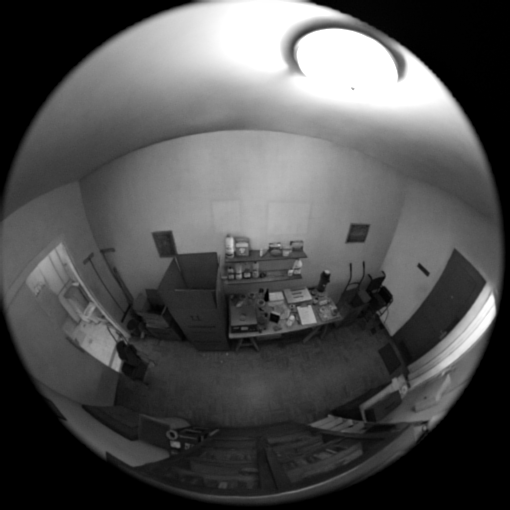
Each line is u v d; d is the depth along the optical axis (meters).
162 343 1.981
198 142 1.110
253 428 0.881
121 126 0.400
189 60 0.139
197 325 1.542
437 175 0.479
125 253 1.629
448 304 0.626
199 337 1.715
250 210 1.542
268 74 0.255
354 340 1.932
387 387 0.626
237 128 1.022
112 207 1.272
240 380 1.594
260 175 1.354
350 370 1.481
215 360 1.857
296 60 0.147
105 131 0.348
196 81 0.266
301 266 2.026
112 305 1.695
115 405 0.684
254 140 1.159
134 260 1.706
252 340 1.757
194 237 1.639
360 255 2.064
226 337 1.807
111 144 0.564
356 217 1.684
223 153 1.203
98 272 1.488
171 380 1.450
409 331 1.315
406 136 0.330
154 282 1.943
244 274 1.815
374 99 0.210
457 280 0.525
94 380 0.652
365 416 0.462
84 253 1.210
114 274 1.797
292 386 1.468
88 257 1.282
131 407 0.808
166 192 1.326
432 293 1.003
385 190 1.471
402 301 1.654
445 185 0.508
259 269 1.975
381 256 2.163
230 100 0.477
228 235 1.527
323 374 1.549
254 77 0.279
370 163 1.275
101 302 1.447
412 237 1.485
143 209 1.374
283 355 1.927
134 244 1.581
